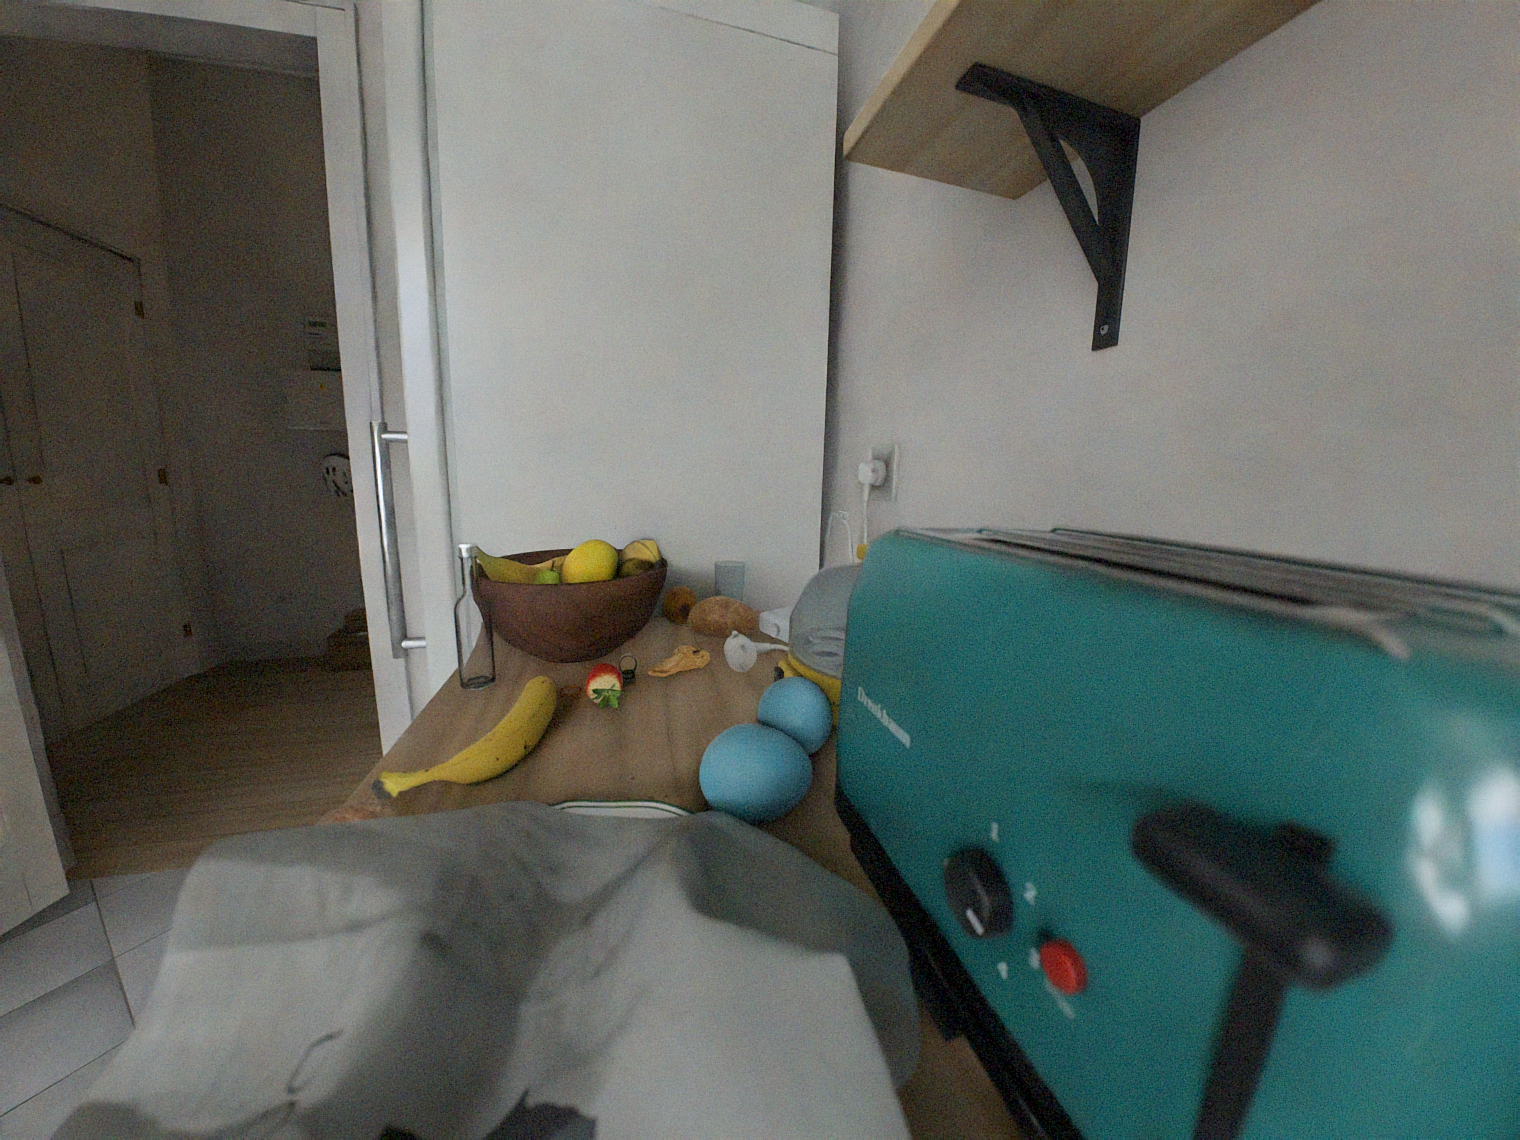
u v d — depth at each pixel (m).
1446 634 0.106
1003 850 0.170
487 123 0.641
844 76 0.836
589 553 0.585
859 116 0.395
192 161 2.429
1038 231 0.456
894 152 0.414
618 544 0.780
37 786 1.174
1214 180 0.313
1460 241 0.214
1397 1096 0.081
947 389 0.595
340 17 1.101
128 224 2.253
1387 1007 0.082
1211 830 0.095
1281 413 0.285
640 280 0.726
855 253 0.818
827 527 0.944
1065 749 0.146
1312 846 0.089
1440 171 0.218
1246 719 0.106
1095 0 0.268
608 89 0.673
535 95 0.651
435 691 0.741
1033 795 0.158
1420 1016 0.079
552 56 0.648
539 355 0.706
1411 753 0.084
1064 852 0.146
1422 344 0.228
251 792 1.706
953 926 0.198
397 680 1.376
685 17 0.683
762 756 0.299
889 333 0.721
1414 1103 0.079
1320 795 0.093
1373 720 0.088
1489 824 0.076
